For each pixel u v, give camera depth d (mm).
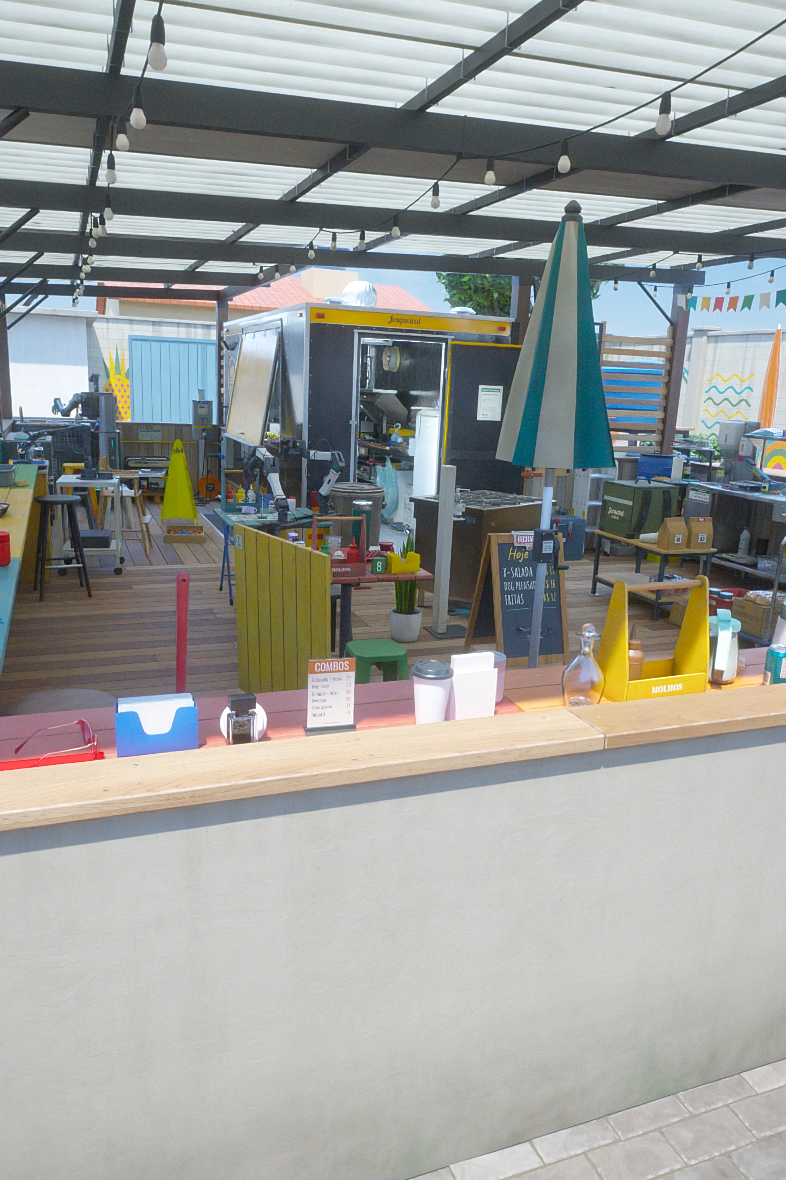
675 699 1958
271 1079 1667
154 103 3094
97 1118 1548
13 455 8909
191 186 5253
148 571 7318
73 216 6355
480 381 8135
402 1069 1782
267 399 8479
